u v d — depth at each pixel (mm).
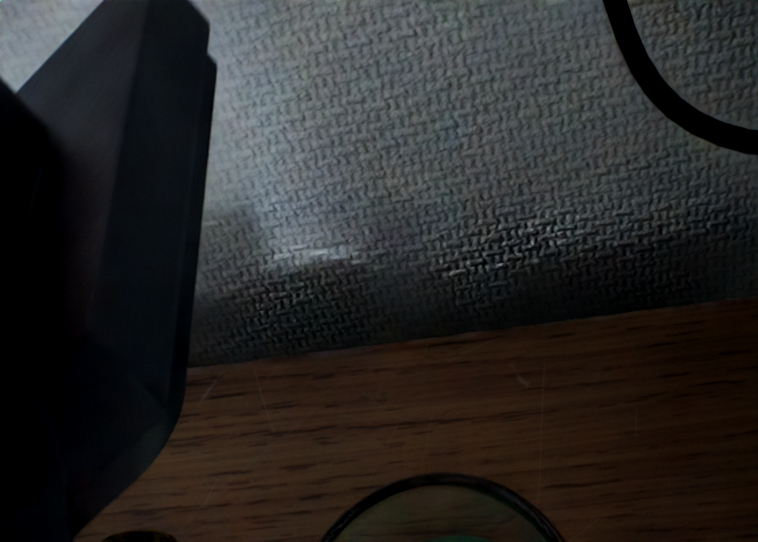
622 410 519
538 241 570
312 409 538
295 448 534
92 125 91
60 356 72
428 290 595
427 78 491
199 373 552
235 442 538
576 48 482
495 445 522
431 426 528
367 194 542
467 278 589
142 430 74
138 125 87
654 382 521
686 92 502
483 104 503
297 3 460
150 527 531
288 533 522
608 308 612
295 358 548
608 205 553
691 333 526
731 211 559
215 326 611
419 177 535
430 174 534
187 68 97
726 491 502
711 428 511
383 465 526
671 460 509
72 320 74
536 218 558
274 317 607
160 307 78
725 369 518
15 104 95
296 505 525
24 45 470
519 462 518
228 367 551
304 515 523
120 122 87
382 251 572
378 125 510
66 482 69
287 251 569
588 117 511
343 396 538
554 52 483
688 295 606
